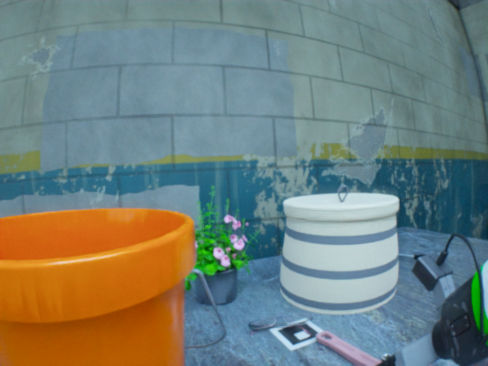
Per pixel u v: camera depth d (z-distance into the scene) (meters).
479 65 1.837
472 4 1.635
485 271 0.161
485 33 1.615
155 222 0.317
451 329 0.174
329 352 0.398
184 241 0.193
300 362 0.383
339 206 0.539
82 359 0.124
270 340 0.464
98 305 0.124
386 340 0.391
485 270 0.162
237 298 0.670
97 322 0.132
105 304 0.127
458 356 0.156
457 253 0.721
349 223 0.535
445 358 0.190
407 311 0.471
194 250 0.219
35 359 0.109
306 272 0.578
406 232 1.134
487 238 1.940
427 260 0.264
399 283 0.622
